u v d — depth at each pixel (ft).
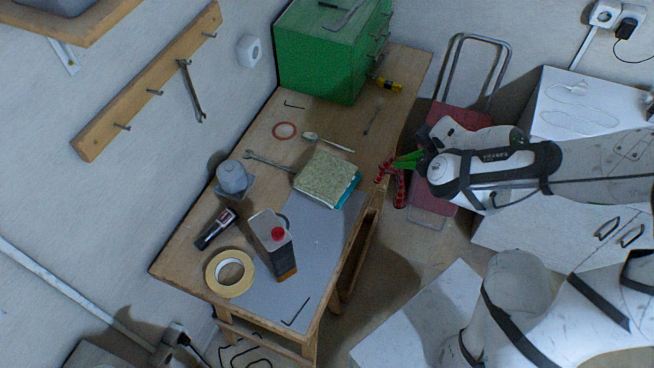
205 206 4.142
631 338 1.746
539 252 6.098
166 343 4.511
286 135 4.666
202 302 5.211
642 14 4.120
